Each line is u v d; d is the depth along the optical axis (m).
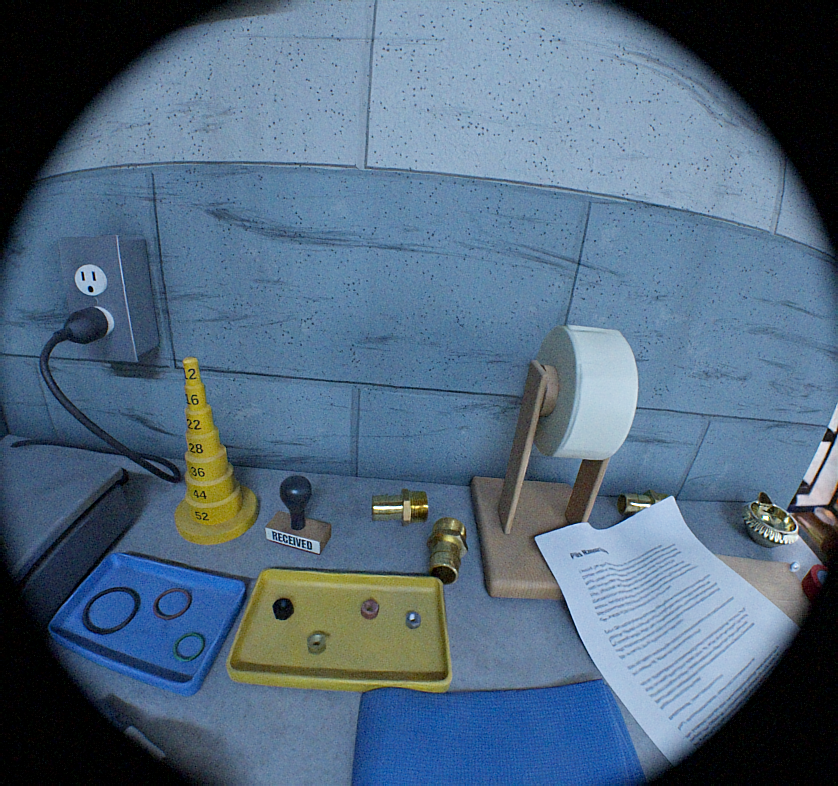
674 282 0.356
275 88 0.295
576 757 0.202
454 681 0.252
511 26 0.272
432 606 0.303
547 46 0.277
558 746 0.209
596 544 0.342
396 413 0.423
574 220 0.336
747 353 0.383
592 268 0.354
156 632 0.254
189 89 0.293
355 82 0.294
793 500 1.888
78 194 0.328
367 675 0.247
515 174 0.322
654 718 0.226
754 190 0.314
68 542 0.260
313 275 0.363
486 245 0.348
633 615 0.304
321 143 0.315
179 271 0.362
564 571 0.318
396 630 0.281
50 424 0.441
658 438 0.429
